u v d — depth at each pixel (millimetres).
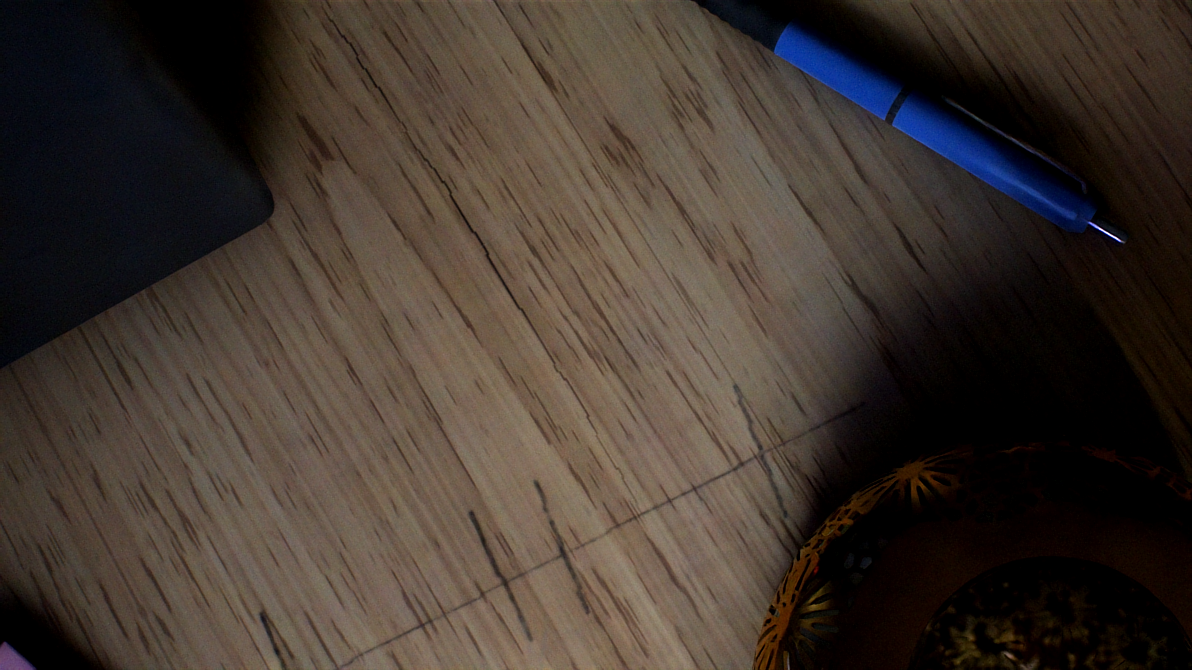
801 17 484
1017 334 465
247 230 465
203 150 417
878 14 483
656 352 469
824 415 464
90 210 413
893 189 474
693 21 486
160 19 429
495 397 470
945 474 416
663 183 478
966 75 479
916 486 418
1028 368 463
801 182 476
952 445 426
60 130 376
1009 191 465
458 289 476
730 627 455
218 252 481
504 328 473
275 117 487
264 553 465
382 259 478
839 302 469
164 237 445
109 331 479
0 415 476
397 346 474
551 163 481
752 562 458
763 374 467
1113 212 470
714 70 483
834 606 409
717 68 483
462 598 460
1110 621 378
